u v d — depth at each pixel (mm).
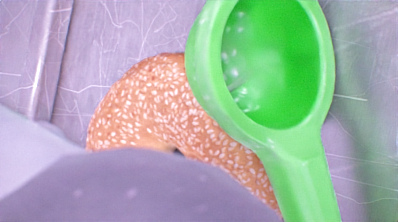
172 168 54
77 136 436
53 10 425
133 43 415
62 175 54
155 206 51
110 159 55
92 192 52
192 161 57
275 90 363
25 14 452
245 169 356
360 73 354
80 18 432
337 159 361
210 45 319
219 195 54
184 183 53
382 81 349
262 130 330
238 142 357
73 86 436
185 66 340
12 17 458
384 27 347
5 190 55
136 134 384
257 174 356
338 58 359
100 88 427
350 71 356
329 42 356
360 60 353
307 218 332
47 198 52
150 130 381
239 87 363
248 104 360
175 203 51
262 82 365
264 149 331
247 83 364
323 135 364
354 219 357
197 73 321
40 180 54
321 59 354
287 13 355
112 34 422
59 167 55
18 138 58
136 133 384
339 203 361
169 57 382
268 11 357
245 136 326
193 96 365
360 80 354
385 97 348
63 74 440
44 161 57
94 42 428
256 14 359
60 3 426
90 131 399
